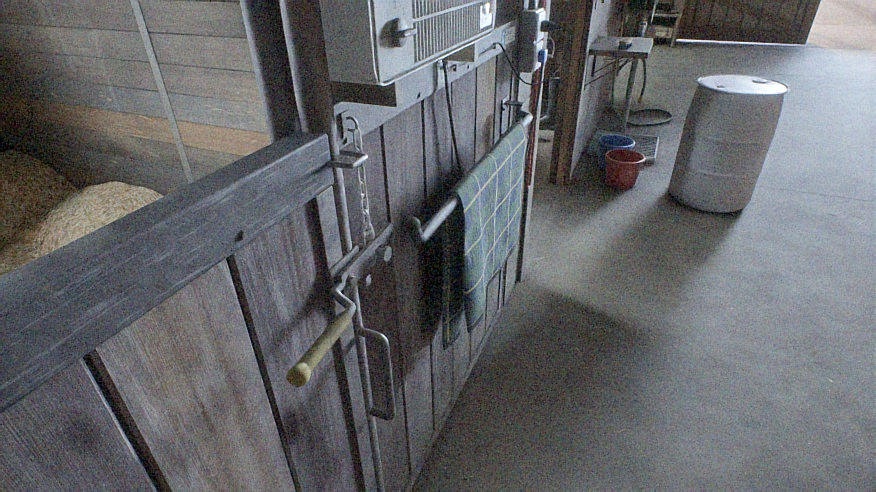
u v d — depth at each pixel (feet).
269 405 2.190
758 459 5.196
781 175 11.309
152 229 1.454
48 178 10.380
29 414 1.260
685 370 6.284
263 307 2.021
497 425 5.628
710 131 9.124
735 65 20.986
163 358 1.606
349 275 2.465
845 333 6.804
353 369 2.833
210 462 1.911
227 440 1.975
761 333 6.838
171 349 1.628
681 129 14.151
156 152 8.872
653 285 7.833
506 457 5.277
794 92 17.218
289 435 2.394
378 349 3.620
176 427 1.717
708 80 9.378
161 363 1.603
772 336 6.783
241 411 2.020
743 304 7.384
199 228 1.610
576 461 5.220
